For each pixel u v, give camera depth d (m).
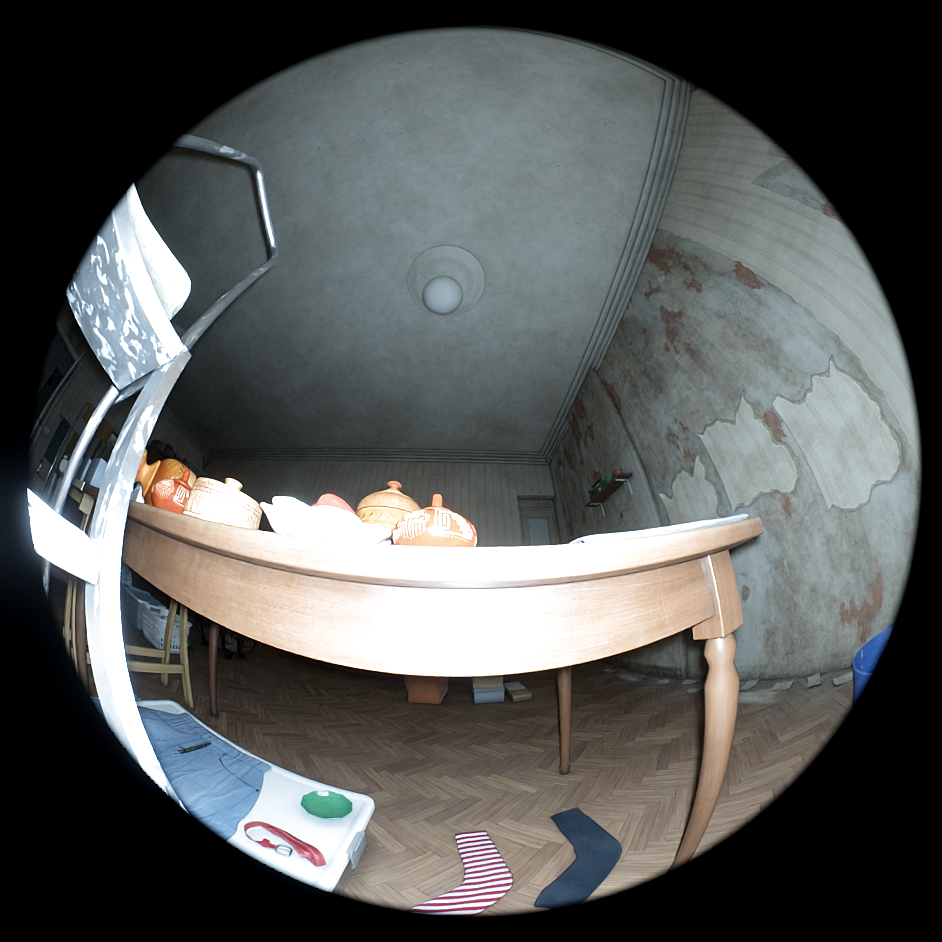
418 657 0.185
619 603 0.219
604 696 1.056
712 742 0.102
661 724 0.536
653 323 1.437
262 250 1.134
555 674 1.763
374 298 1.808
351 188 0.935
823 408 0.339
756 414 0.734
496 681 1.326
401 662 0.181
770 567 0.598
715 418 1.021
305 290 1.600
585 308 1.907
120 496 0.061
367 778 0.376
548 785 0.371
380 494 0.467
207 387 2.224
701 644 0.892
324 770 0.349
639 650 1.380
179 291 0.088
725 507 0.949
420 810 0.263
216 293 1.270
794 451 0.522
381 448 3.737
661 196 0.805
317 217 1.067
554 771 0.446
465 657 0.189
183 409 2.417
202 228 0.635
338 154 0.650
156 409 0.108
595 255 1.456
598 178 0.873
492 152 0.802
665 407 1.454
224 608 0.171
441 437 3.559
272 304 1.617
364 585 0.216
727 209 0.410
